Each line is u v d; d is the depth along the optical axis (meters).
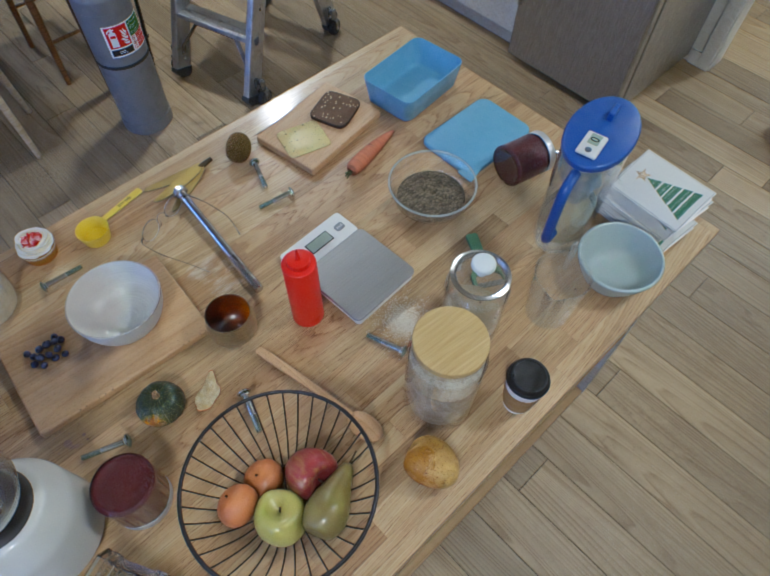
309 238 1.120
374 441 0.918
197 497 0.879
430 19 3.032
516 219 1.174
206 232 1.144
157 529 0.854
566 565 1.665
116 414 0.946
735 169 2.498
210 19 2.521
